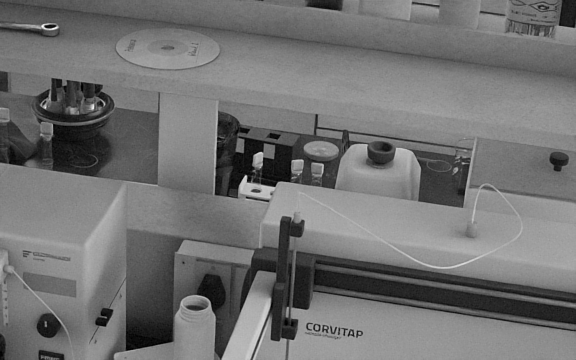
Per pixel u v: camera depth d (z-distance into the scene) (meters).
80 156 2.312
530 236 1.517
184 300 1.674
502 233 1.518
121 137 2.381
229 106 3.701
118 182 1.678
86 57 1.619
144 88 1.595
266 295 1.448
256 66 1.625
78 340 1.604
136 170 2.282
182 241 1.797
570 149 1.532
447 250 1.486
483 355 1.536
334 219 1.522
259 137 2.237
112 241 1.652
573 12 4.112
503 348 1.527
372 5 1.724
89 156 2.314
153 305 1.851
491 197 1.979
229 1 1.697
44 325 1.585
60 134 2.350
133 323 1.870
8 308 1.603
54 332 1.587
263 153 2.240
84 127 2.329
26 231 1.566
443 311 1.506
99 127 2.348
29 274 1.575
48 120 2.315
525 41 1.650
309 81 1.598
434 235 1.506
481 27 1.778
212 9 1.706
